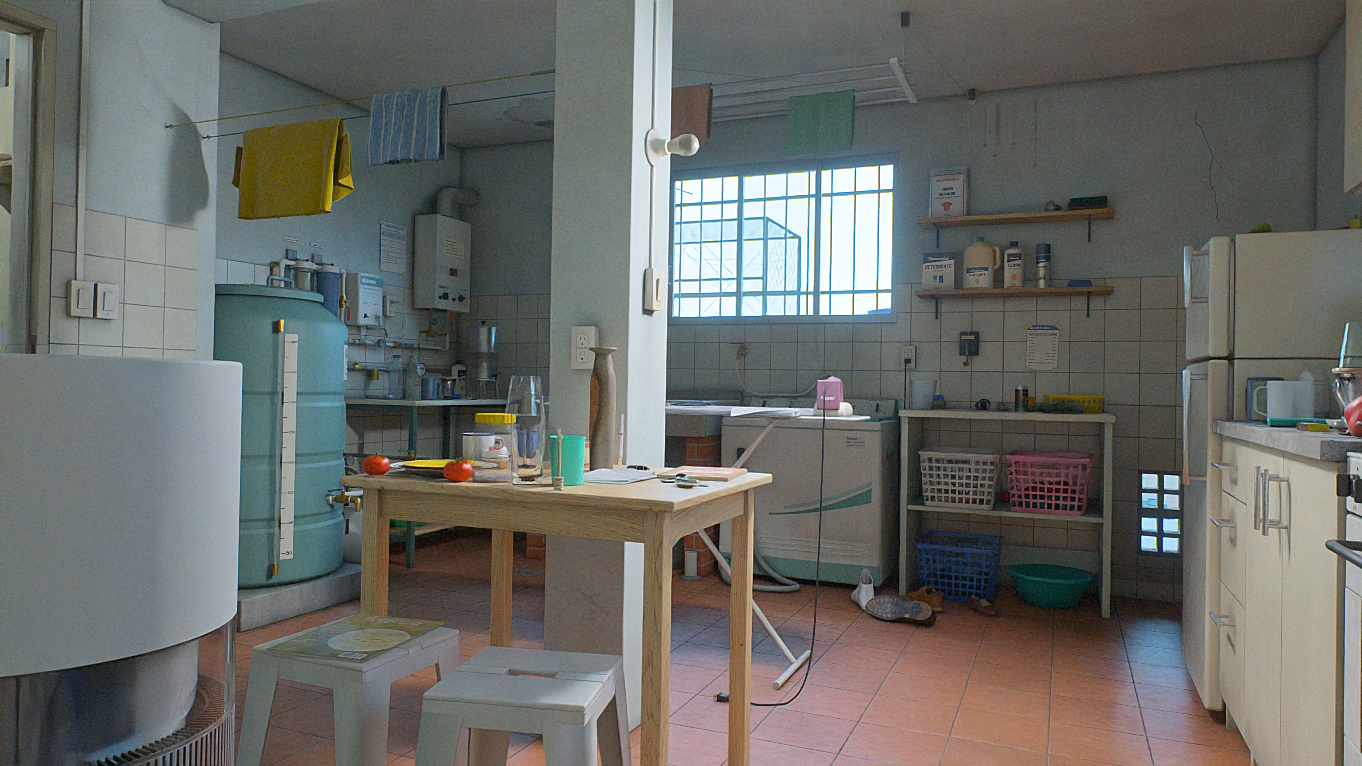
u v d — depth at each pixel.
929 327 4.534
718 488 1.842
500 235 5.594
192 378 0.600
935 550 4.441
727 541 4.439
